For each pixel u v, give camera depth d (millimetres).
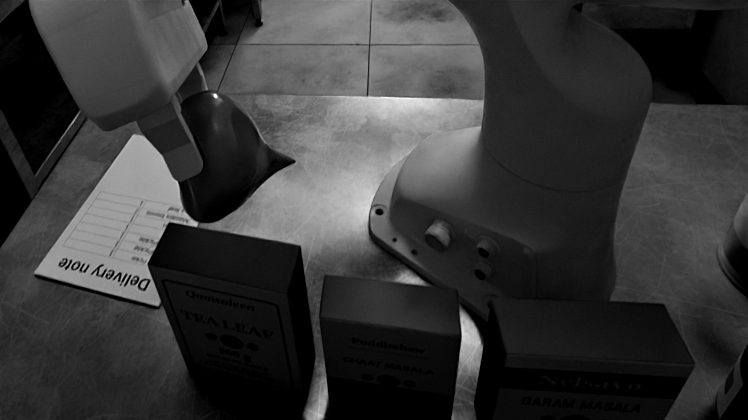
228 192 305
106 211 616
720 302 454
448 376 363
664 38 2004
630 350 306
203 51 391
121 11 233
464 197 465
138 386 456
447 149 510
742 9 1566
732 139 595
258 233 570
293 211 588
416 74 2107
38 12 236
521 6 337
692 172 566
